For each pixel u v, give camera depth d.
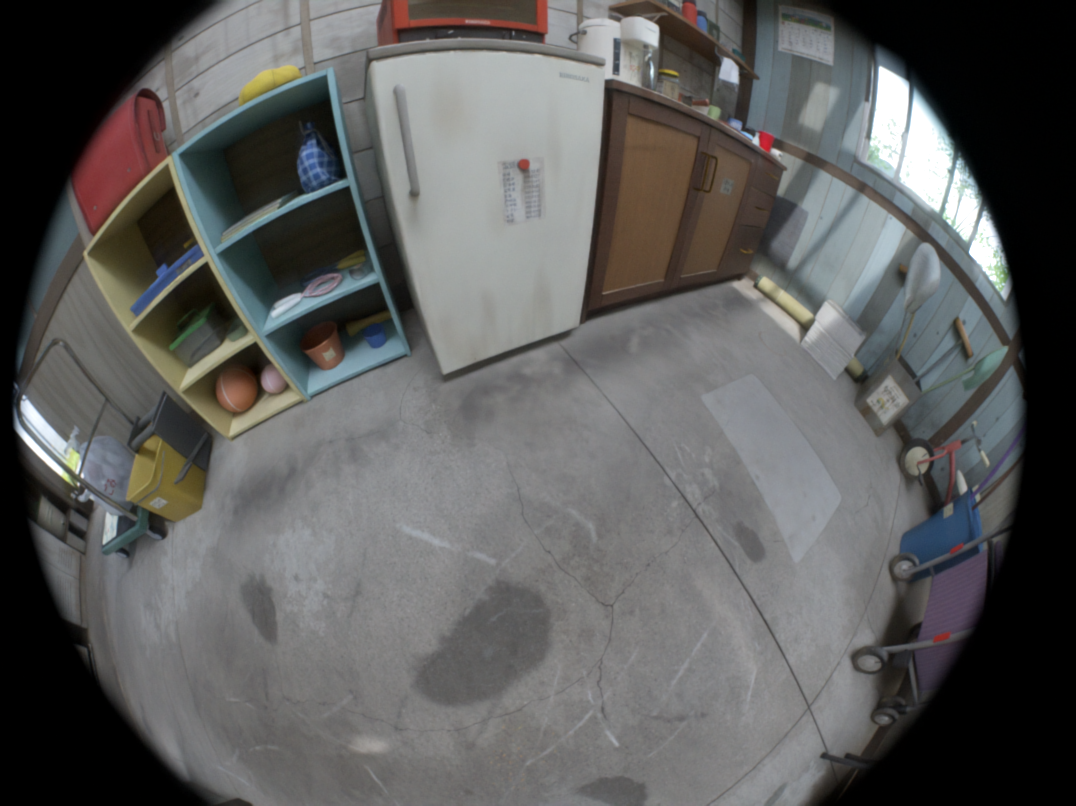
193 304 0.511
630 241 0.768
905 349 0.491
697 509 0.580
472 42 0.202
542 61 0.262
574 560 0.535
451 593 0.495
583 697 0.353
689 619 0.429
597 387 0.817
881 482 0.499
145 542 0.368
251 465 0.652
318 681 0.326
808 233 0.834
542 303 0.755
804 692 0.205
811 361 0.906
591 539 0.561
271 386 0.728
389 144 0.310
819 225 0.744
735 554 0.499
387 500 0.616
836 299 0.843
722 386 0.810
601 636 0.433
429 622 0.454
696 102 0.456
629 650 0.407
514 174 0.450
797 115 0.433
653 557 0.525
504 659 0.412
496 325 0.740
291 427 0.742
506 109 0.333
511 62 0.253
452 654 0.415
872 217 0.413
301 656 0.355
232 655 0.286
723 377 0.834
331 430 0.736
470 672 0.392
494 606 0.481
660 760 0.219
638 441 0.701
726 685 0.308
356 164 0.575
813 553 0.446
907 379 0.419
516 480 0.649
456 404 0.784
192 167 0.175
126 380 0.363
